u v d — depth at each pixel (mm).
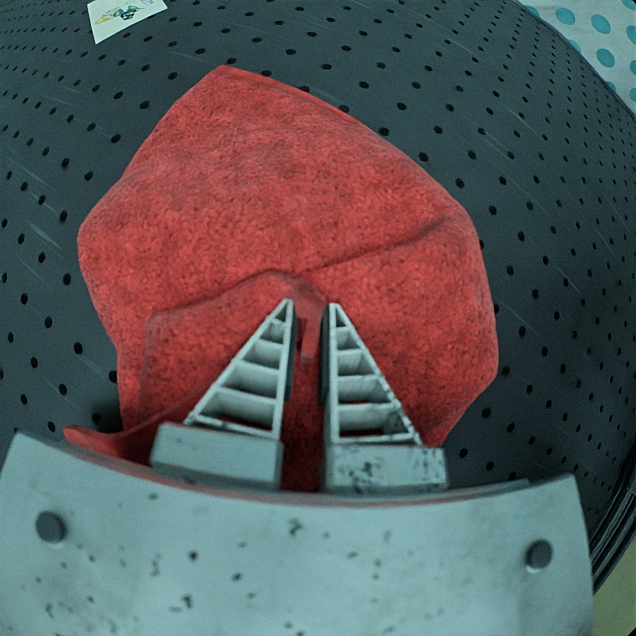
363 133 139
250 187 117
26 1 107
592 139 182
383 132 156
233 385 83
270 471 59
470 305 111
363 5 155
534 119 169
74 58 127
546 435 160
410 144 153
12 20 106
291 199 116
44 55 122
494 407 155
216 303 97
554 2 148
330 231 117
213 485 55
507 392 156
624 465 178
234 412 80
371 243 126
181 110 130
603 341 171
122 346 119
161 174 121
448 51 162
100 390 129
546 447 160
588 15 130
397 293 107
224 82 134
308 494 57
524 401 158
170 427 62
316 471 106
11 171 122
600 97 195
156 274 111
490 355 111
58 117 127
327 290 108
